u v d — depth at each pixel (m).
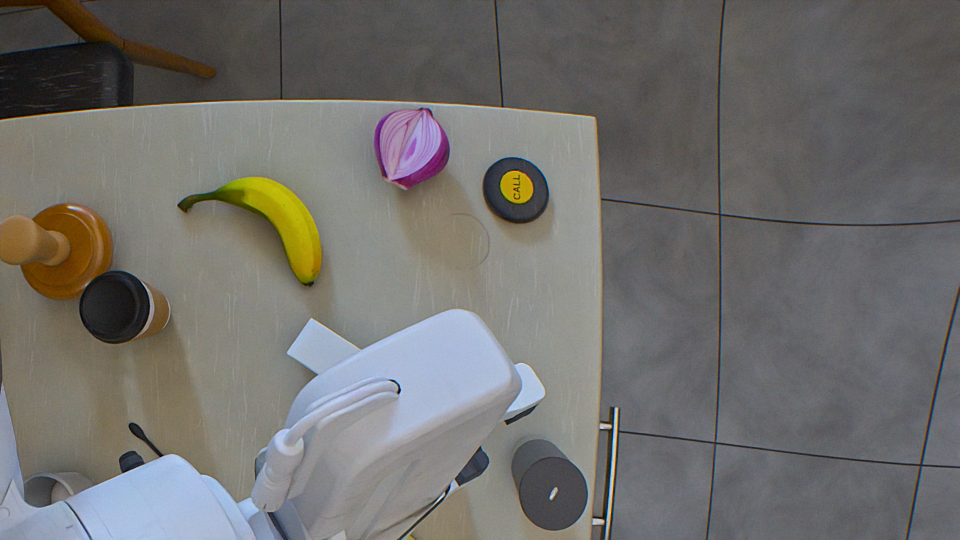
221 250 0.882
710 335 1.342
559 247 0.770
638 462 1.431
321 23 1.470
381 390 0.281
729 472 1.371
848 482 1.289
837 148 1.205
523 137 0.760
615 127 1.330
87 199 0.917
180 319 0.908
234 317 0.890
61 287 0.896
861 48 1.174
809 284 1.258
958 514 1.234
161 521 0.326
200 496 0.331
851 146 1.198
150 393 0.932
